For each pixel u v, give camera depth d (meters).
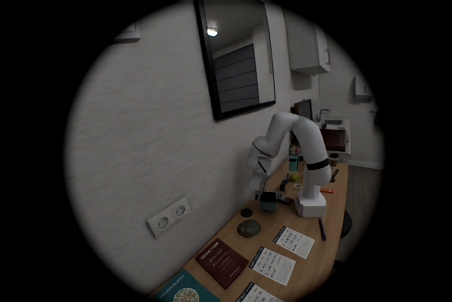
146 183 0.412
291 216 0.685
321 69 1.219
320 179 0.510
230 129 0.664
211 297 0.397
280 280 0.429
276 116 0.566
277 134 0.579
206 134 0.560
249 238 0.614
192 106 0.494
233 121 0.672
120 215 0.364
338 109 2.158
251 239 0.608
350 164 2.307
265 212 0.743
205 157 0.572
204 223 0.621
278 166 1.195
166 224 0.471
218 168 0.639
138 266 0.412
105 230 0.336
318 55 0.956
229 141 0.671
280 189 0.874
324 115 2.340
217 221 0.687
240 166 0.769
